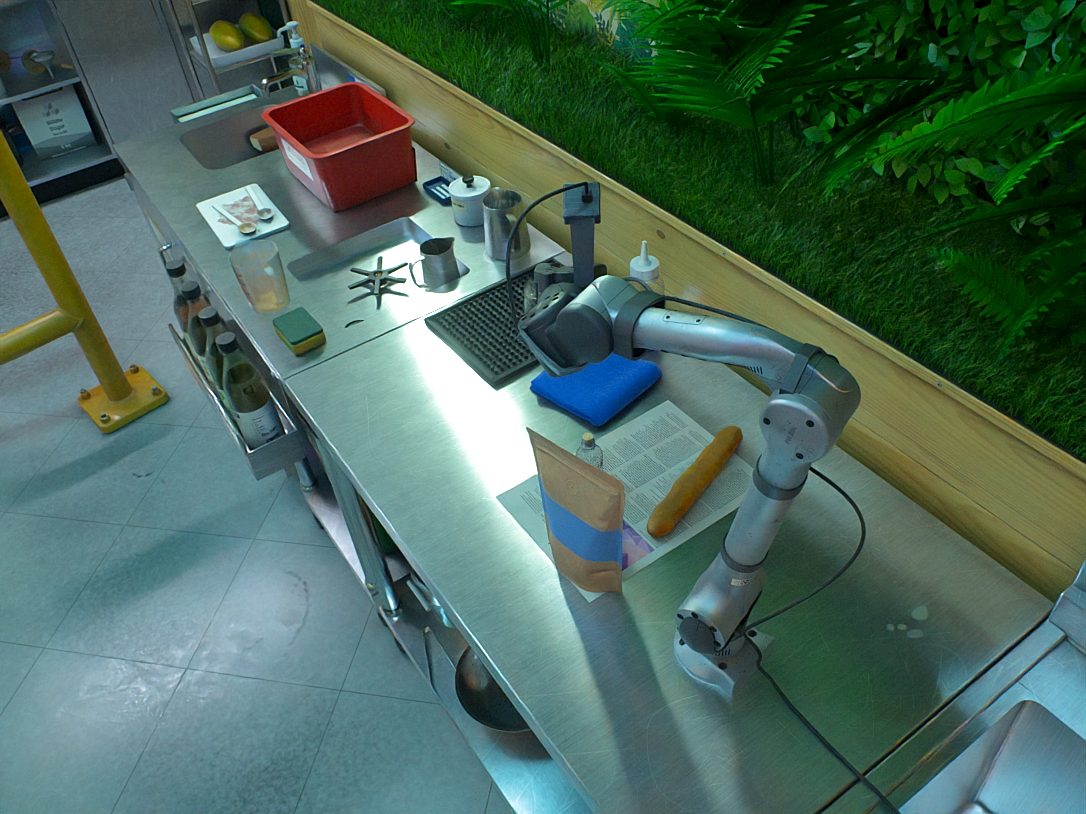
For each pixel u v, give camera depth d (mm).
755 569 962
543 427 1448
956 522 1250
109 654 2204
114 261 3587
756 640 1099
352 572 2331
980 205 1328
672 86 1326
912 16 1278
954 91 1225
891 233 1333
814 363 776
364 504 1787
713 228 1407
